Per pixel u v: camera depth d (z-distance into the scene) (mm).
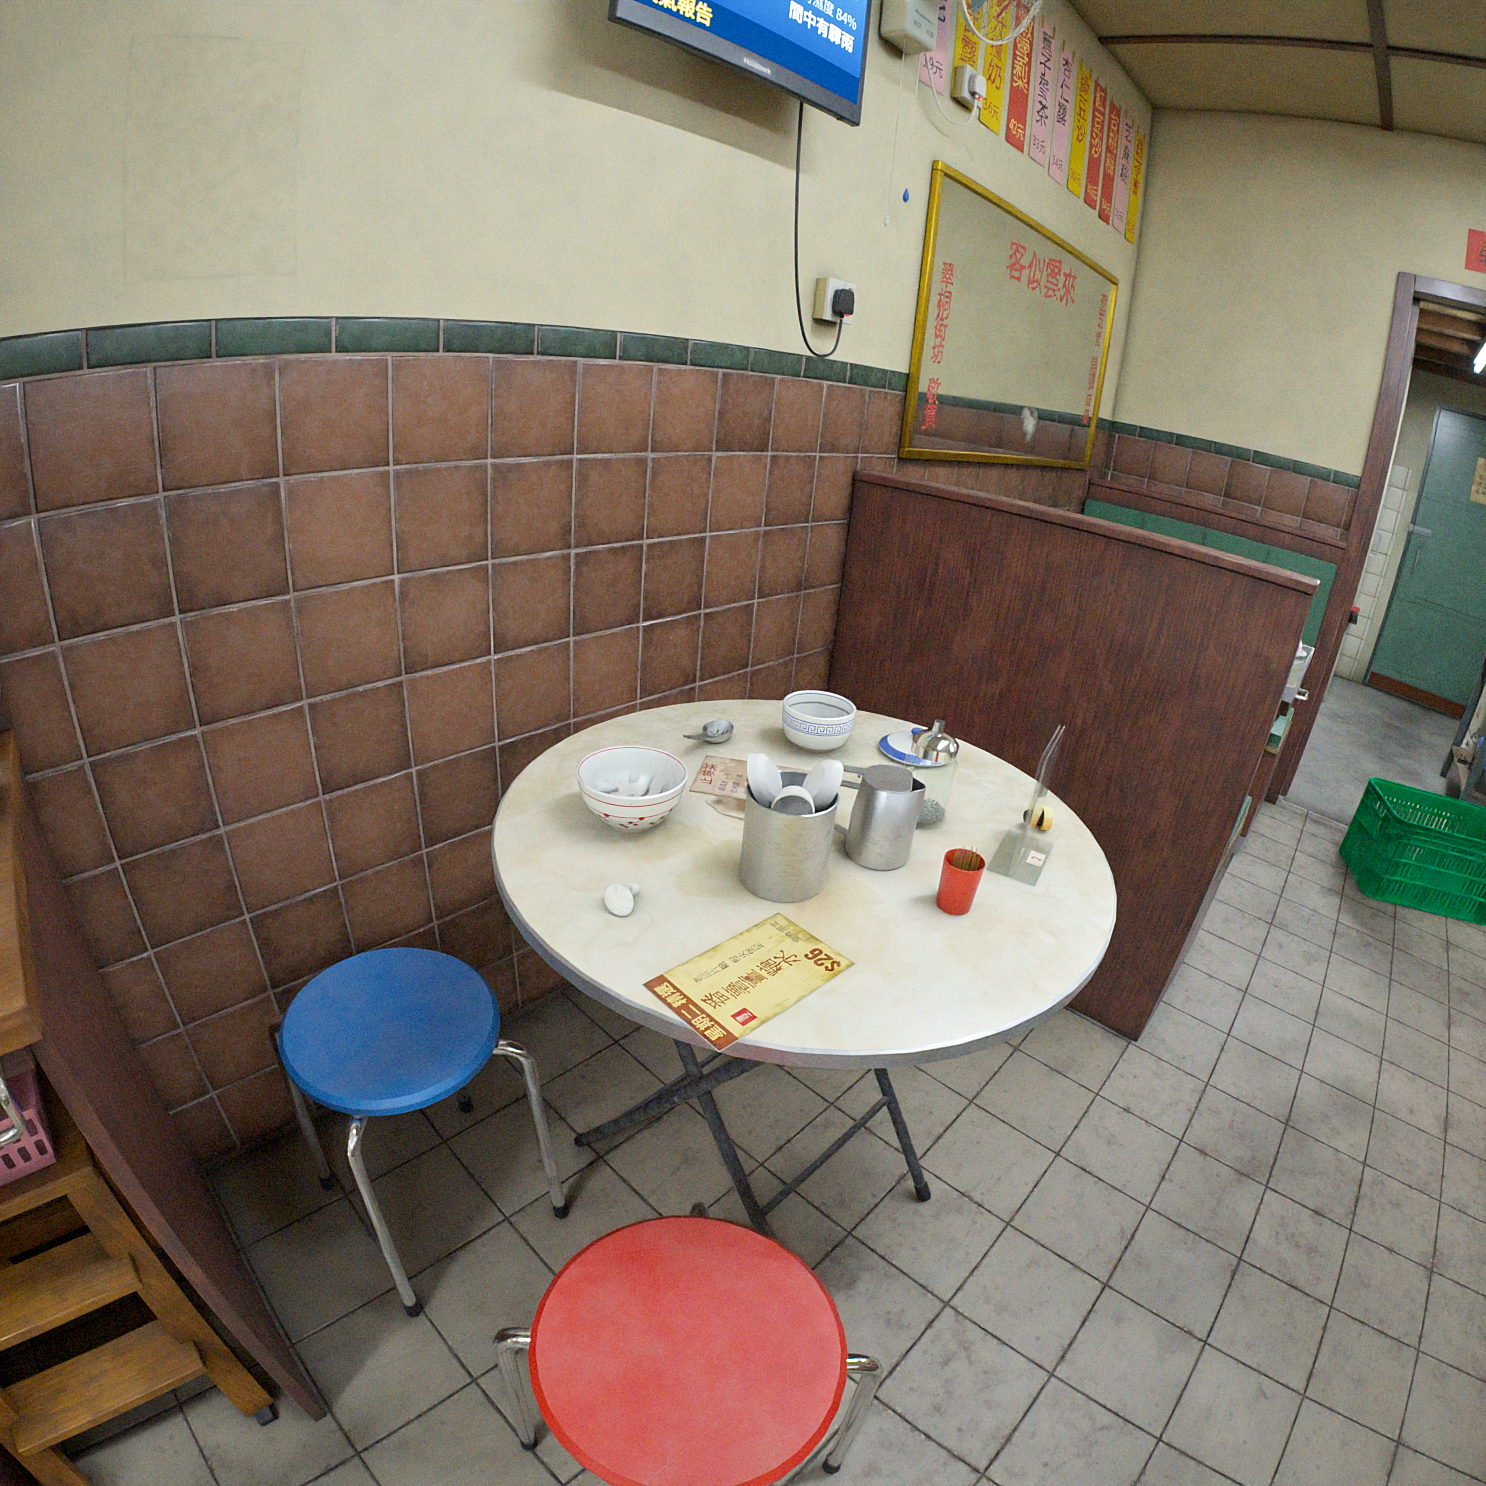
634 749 933
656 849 857
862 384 1636
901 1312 1029
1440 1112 1339
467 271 936
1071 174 1976
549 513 1194
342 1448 729
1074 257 2135
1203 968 1837
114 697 795
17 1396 516
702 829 903
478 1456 764
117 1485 568
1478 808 2197
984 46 1487
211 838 951
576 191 995
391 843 1185
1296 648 1192
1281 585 1177
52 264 564
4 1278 539
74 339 617
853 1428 700
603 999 658
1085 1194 1233
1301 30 1396
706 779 1010
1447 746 3645
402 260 865
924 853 896
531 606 1235
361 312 857
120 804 837
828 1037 624
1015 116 1673
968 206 1657
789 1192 1032
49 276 567
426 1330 920
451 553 1093
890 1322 1013
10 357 571
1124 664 1424
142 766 847
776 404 1470
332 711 1037
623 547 1330
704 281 1230
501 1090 1362
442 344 958
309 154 717
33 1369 658
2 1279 537
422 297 907
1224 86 1906
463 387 1005
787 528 1630
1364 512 2258
